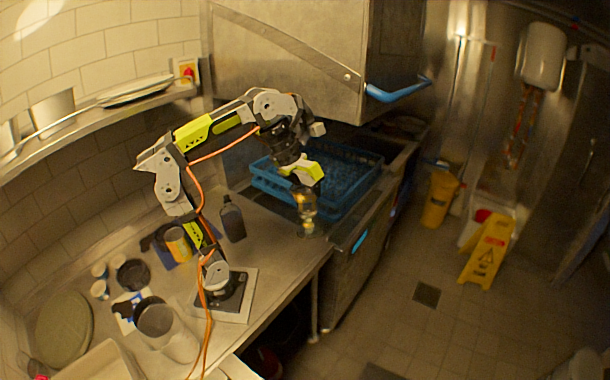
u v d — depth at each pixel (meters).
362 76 0.517
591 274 1.447
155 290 0.615
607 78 0.709
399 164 1.388
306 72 0.592
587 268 1.528
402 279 1.714
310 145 1.535
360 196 1.077
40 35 0.251
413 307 1.503
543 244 1.493
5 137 0.194
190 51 0.777
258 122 0.436
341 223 0.916
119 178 0.703
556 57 0.985
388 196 1.192
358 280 1.308
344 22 0.471
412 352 1.221
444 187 1.889
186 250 0.721
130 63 0.593
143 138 0.748
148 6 0.542
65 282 0.521
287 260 0.778
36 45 0.254
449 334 1.297
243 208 0.997
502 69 1.506
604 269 1.439
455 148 2.082
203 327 0.545
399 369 1.133
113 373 0.346
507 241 1.421
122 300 0.552
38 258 0.419
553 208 1.347
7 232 0.291
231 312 0.583
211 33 0.709
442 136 2.066
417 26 0.754
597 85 0.792
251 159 1.192
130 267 0.650
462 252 1.892
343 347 1.273
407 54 0.743
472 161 2.033
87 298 0.512
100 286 0.551
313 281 0.929
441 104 1.974
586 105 0.912
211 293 0.572
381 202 1.098
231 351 0.496
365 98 0.557
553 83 1.091
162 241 0.778
